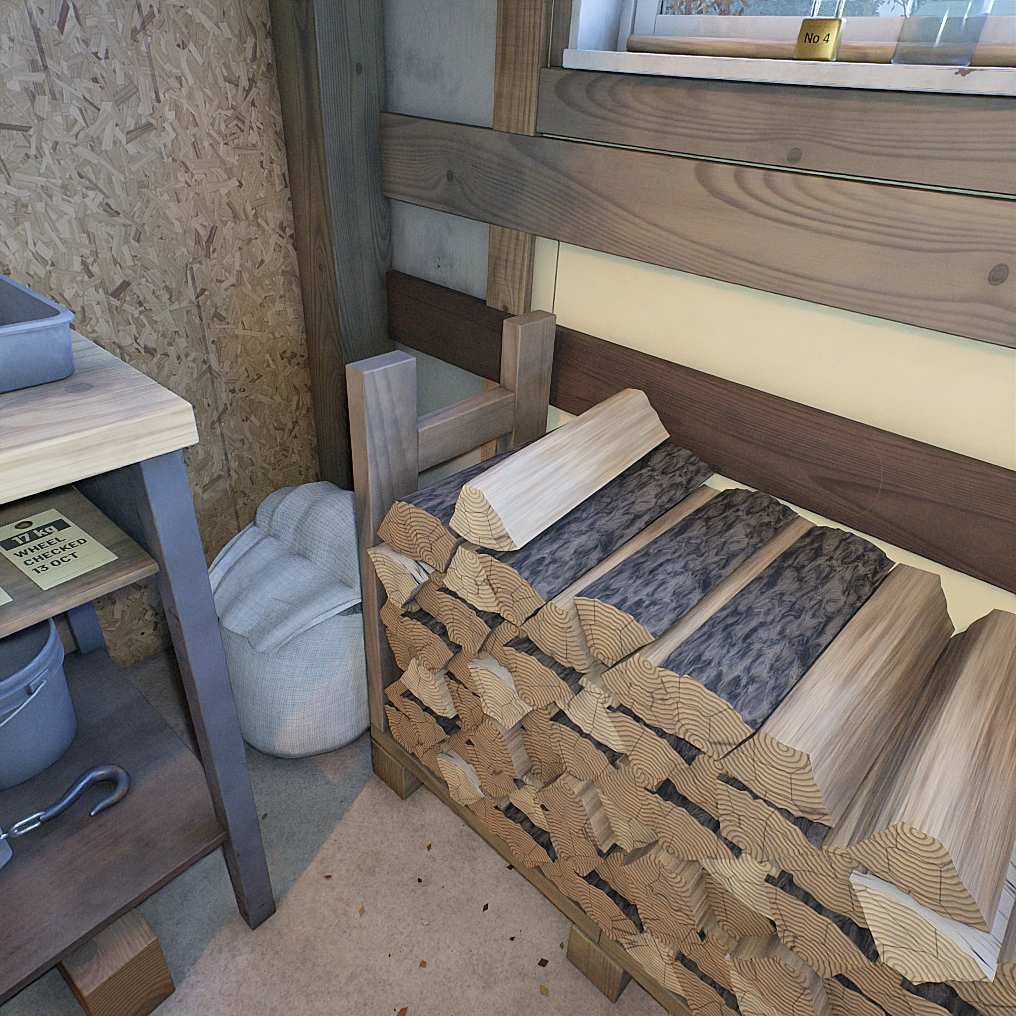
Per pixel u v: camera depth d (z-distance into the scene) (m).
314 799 1.287
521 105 1.105
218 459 1.489
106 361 0.729
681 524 0.954
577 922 1.036
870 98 0.805
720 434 1.075
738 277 0.970
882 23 0.872
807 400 0.991
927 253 0.817
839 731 0.696
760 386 1.029
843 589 0.851
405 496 0.959
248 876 1.034
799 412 0.981
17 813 0.987
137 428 0.632
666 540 0.906
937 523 0.915
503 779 1.028
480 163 1.195
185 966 1.055
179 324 1.320
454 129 1.207
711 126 0.928
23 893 0.900
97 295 1.202
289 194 1.378
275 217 1.375
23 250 1.105
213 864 1.181
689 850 0.807
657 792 0.812
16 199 1.076
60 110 1.074
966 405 0.866
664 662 0.735
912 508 0.929
